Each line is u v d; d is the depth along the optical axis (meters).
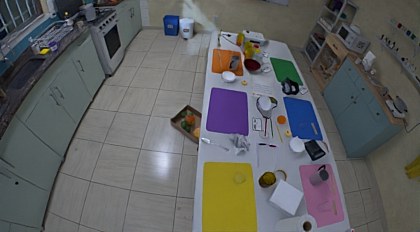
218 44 1.731
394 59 1.553
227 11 3.034
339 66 2.261
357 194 1.636
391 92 1.626
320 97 2.669
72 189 1.301
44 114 1.143
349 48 2.079
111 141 1.714
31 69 1.193
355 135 1.842
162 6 2.946
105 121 1.853
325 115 2.415
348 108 2.022
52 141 1.258
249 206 0.811
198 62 2.767
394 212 1.241
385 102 1.496
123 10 2.313
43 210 1.009
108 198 1.345
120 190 1.417
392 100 1.567
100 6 2.017
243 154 1.002
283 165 0.984
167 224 1.308
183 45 3.048
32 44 1.192
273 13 3.001
